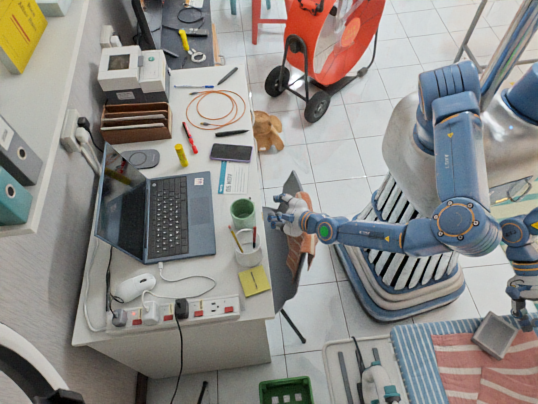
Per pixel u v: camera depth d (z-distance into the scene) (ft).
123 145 4.768
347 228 2.981
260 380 5.536
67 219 3.913
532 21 2.749
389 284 5.323
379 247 2.770
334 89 8.490
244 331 4.028
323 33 7.401
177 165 4.568
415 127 3.492
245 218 3.792
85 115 4.635
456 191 2.460
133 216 3.892
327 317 5.964
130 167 4.113
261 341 4.481
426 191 3.597
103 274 3.862
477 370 3.051
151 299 3.702
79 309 3.685
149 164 4.548
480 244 2.330
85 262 4.191
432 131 3.109
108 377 4.484
